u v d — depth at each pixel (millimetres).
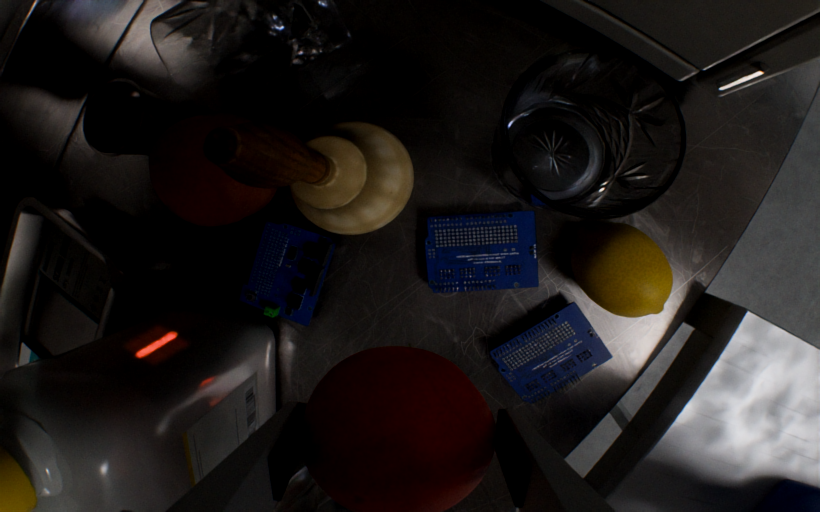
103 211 290
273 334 289
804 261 1085
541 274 269
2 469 95
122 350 192
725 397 233
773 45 145
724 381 232
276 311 269
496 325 275
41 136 256
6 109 213
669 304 264
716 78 200
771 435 234
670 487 244
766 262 1099
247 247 283
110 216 290
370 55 260
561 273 267
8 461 99
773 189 1070
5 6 181
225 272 286
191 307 293
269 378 269
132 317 299
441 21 253
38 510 109
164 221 286
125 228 290
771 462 236
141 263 292
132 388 153
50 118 255
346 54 261
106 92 243
